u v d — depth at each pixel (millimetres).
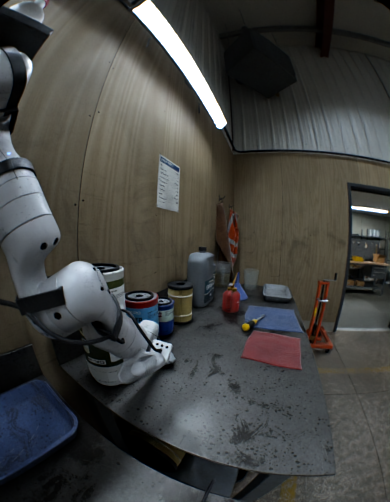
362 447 337
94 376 321
